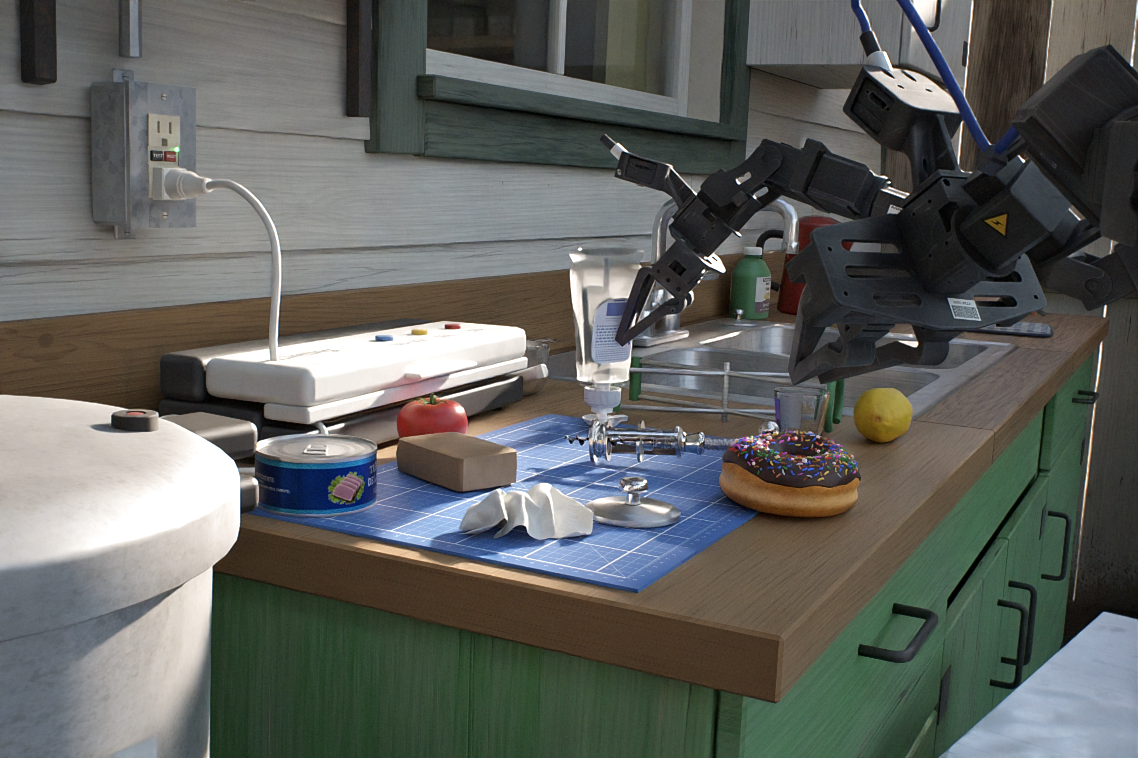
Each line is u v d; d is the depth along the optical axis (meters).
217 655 0.868
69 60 0.996
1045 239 0.589
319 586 0.802
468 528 0.822
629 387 1.326
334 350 1.056
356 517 0.845
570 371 1.536
